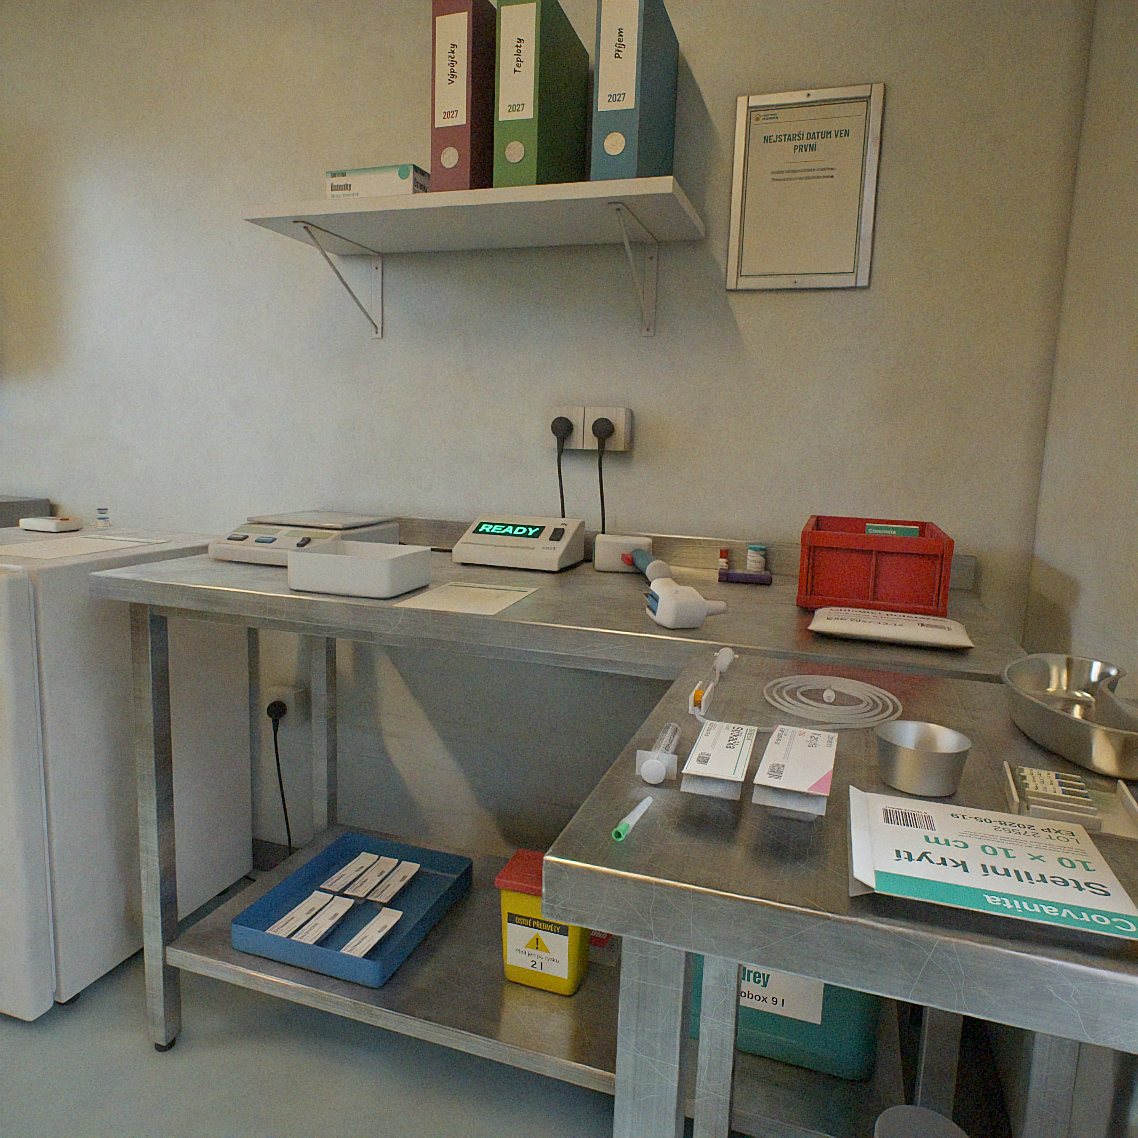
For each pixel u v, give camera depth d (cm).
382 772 191.2
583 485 167.0
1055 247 135.7
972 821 51.5
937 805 53.7
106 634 153.8
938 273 141.7
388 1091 138.2
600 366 162.8
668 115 145.6
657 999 50.2
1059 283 136.2
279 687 194.8
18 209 205.5
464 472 175.1
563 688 173.9
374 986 132.8
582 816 52.1
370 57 170.4
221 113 183.4
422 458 177.9
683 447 159.5
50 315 206.4
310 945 135.9
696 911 44.4
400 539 178.3
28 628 138.8
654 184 126.0
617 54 126.1
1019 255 137.5
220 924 149.0
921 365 144.3
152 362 198.0
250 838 197.4
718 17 148.0
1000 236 138.1
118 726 158.0
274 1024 152.8
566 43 142.1
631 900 45.6
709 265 153.8
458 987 134.2
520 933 133.4
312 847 177.6
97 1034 148.8
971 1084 144.2
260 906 149.0
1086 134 128.8
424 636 112.6
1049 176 134.8
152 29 186.5
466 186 136.3
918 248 142.2
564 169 146.1
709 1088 93.6
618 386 162.1
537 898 131.3
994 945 40.0
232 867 192.1
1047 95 133.5
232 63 180.9
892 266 143.9
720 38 148.3
